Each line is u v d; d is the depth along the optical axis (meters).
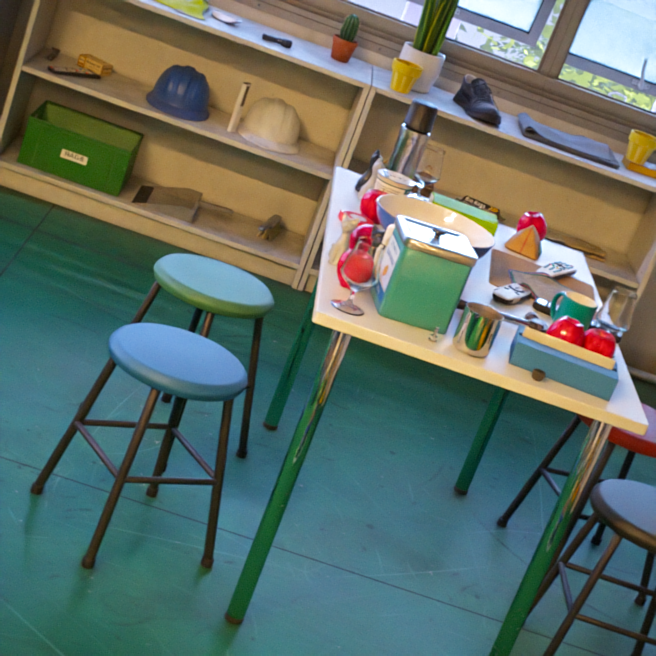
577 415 4.227
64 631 3.186
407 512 4.247
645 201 5.845
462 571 4.042
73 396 4.186
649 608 3.835
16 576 3.308
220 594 3.524
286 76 5.720
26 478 3.699
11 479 3.671
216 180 5.855
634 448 4.027
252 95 5.746
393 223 3.611
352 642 3.533
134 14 5.659
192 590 3.498
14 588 3.265
